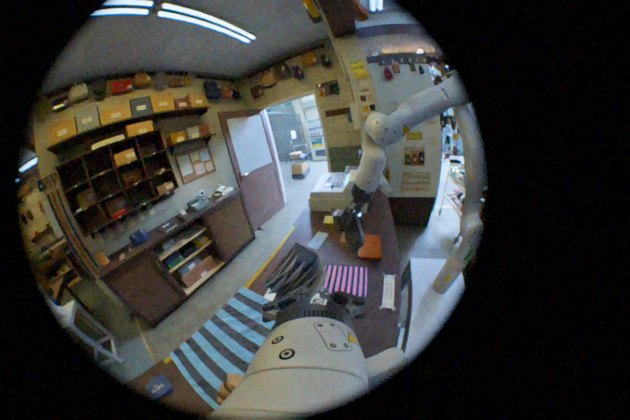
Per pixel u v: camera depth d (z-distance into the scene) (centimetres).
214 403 11.6
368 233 63.8
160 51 105.2
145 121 134.6
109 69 84.4
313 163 596.4
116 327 87.2
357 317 10.3
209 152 213.9
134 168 134.5
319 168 509.0
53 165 60.2
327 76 168.9
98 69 72.5
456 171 71.4
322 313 7.7
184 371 22.0
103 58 64.3
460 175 65.2
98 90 81.2
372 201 87.8
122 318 103.5
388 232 57.3
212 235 172.4
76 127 69.6
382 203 80.9
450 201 83.9
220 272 182.3
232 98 246.6
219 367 24.8
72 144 73.0
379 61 91.3
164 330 98.8
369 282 40.0
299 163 455.7
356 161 197.9
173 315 119.6
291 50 175.2
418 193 118.2
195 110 173.7
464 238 12.1
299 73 179.4
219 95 203.8
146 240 126.0
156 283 114.6
